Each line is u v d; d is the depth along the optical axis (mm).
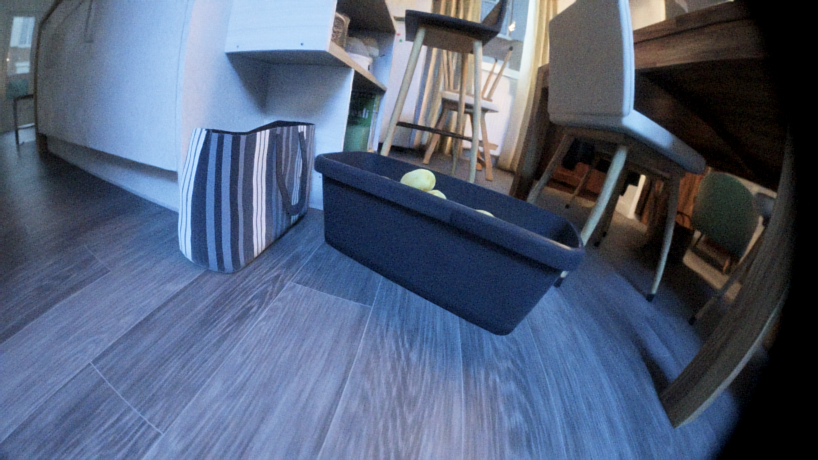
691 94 316
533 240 282
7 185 435
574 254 252
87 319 227
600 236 754
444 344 341
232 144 344
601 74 389
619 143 398
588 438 151
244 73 562
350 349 319
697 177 901
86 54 464
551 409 212
